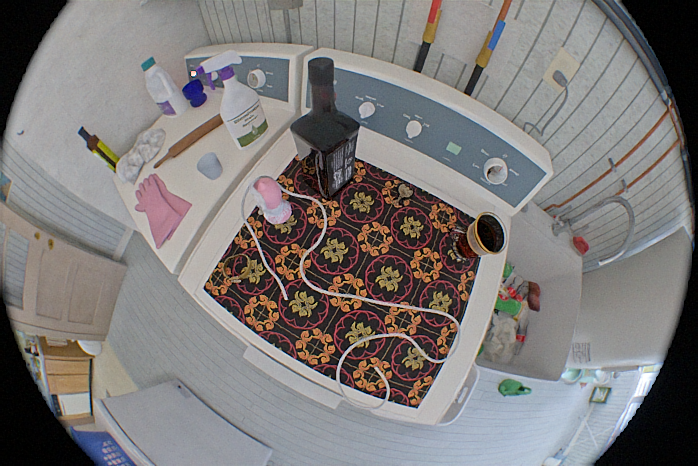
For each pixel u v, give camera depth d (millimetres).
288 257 374
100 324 742
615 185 222
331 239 390
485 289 367
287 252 377
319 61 191
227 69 296
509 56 261
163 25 328
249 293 343
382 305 344
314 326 326
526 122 342
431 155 453
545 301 568
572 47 119
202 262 374
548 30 137
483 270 372
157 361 875
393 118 433
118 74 292
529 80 276
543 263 565
